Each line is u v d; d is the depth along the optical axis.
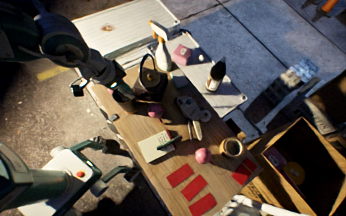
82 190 0.848
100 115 1.422
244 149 0.640
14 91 1.403
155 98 0.670
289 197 0.680
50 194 0.699
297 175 0.865
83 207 1.174
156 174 0.614
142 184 1.273
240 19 2.073
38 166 1.229
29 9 1.723
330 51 2.071
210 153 0.606
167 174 0.619
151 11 1.195
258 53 1.907
